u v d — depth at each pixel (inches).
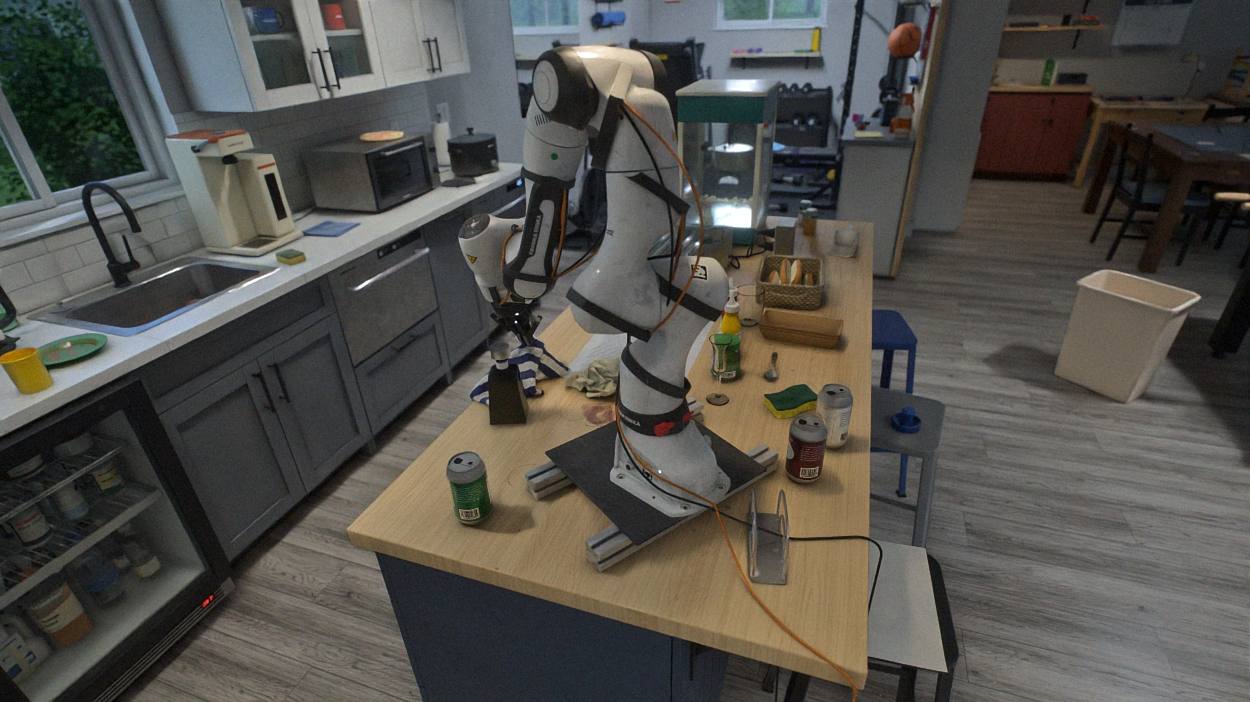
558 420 53.00
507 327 56.18
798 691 48.45
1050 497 93.01
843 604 35.95
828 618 35.17
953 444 104.73
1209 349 129.21
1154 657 70.24
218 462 78.90
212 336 75.50
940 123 185.04
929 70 142.50
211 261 90.95
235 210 92.86
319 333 91.34
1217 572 80.11
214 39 85.78
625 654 39.87
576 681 43.32
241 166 91.63
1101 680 68.11
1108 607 76.13
